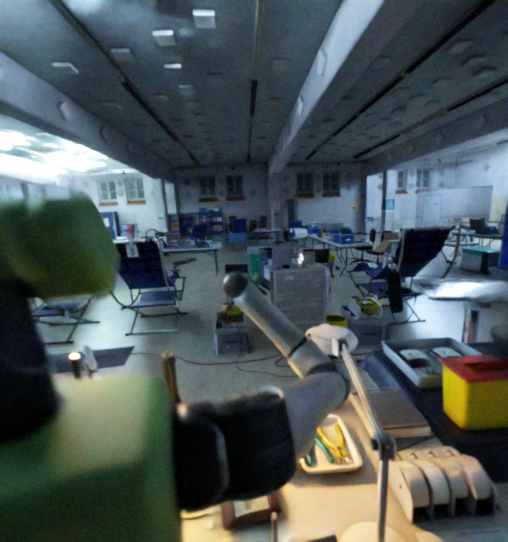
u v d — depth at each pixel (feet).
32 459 0.773
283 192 55.747
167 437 0.898
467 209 49.203
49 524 0.659
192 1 12.349
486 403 3.301
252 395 1.171
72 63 16.799
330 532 2.086
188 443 1.005
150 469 0.745
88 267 0.917
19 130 28.508
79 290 0.985
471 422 3.359
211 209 55.574
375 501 2.620
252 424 1.063
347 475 2.887
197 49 15.894
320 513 2.537
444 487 2.443
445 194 49.455
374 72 19.502
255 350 10.981
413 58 17.909
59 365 10.428
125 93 21.069
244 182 54.948
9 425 0.842
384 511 2.003
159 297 14.253
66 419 0.922
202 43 15.363
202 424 1.057
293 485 2.806
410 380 4.417
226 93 21.834
